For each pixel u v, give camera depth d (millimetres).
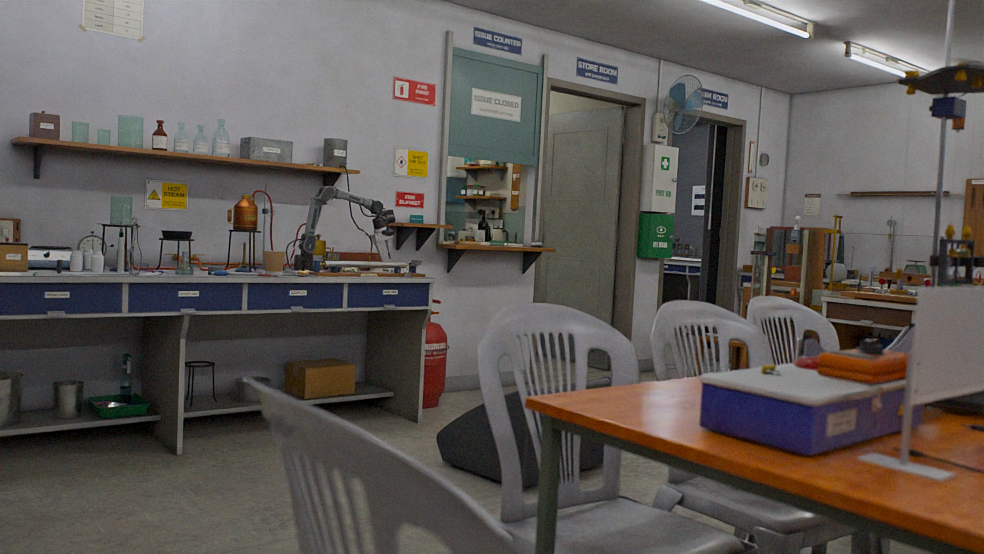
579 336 1869
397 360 4344
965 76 1375
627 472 3499
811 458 1033
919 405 1236
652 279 6171
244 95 4081
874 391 1125
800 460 1020
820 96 6938
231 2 4005
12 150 3467
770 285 4647
